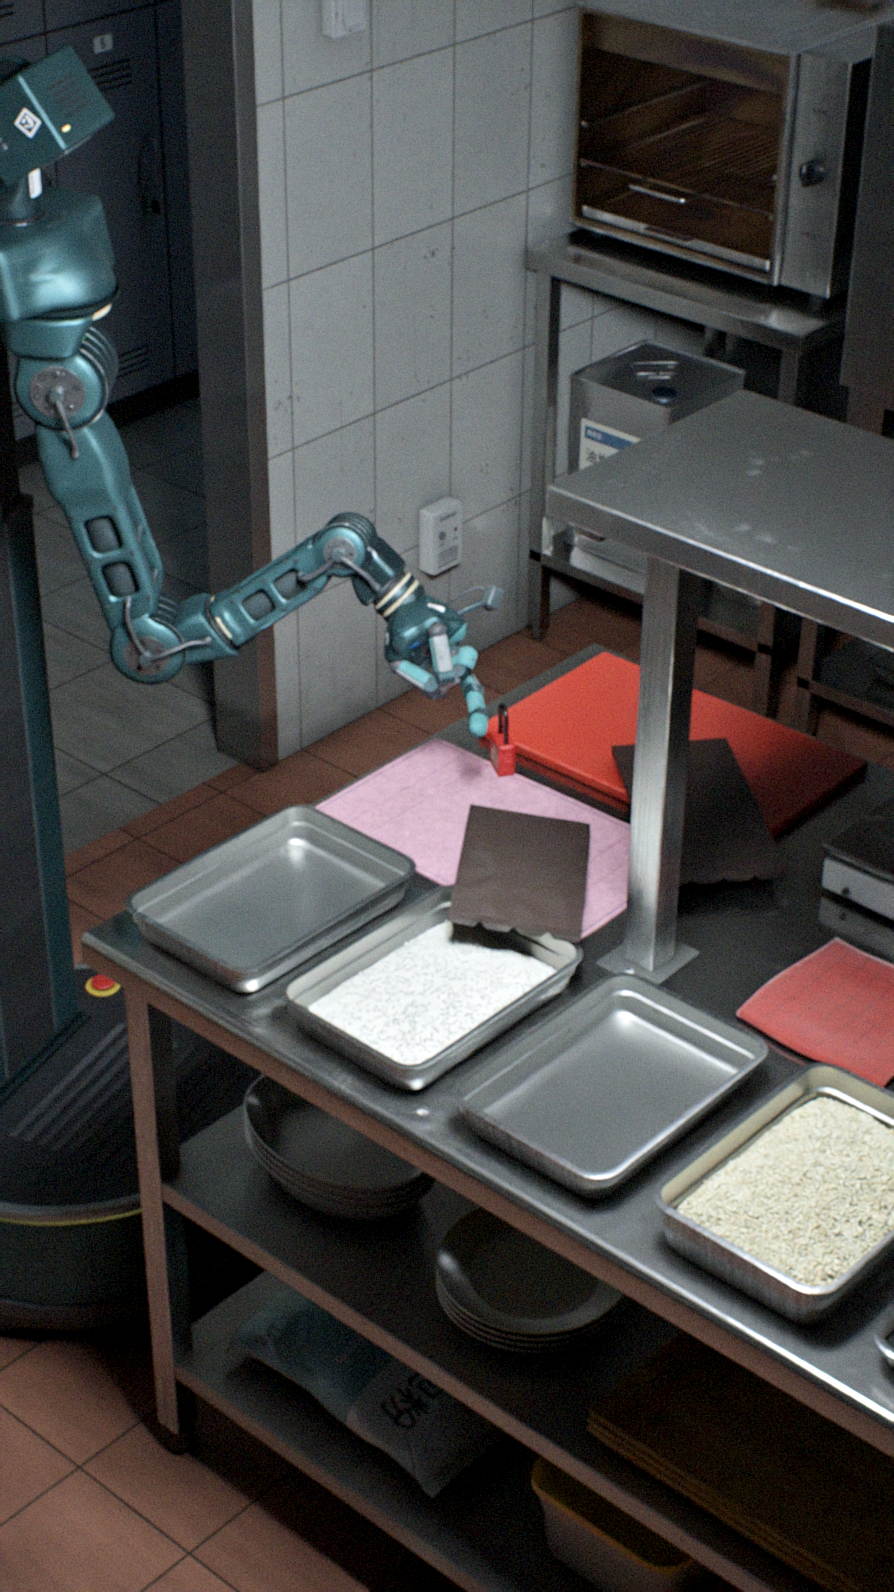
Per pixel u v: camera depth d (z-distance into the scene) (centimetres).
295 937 268.6
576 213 448.6
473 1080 242.4
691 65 421.4
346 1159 283.3
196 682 473.6
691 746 295.8
